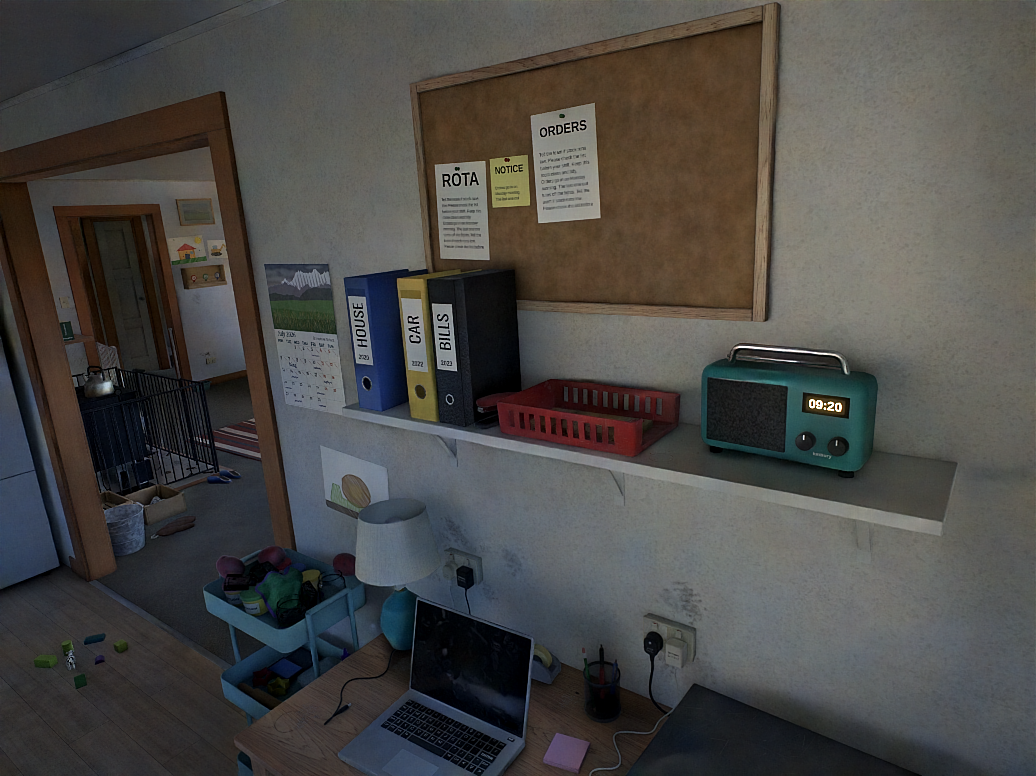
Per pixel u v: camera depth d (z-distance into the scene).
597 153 1.269
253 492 4.753
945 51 0.936
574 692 1.551
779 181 1.105
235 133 1.940
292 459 2.178
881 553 1.151
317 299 1.897
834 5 1.001
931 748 1.181
